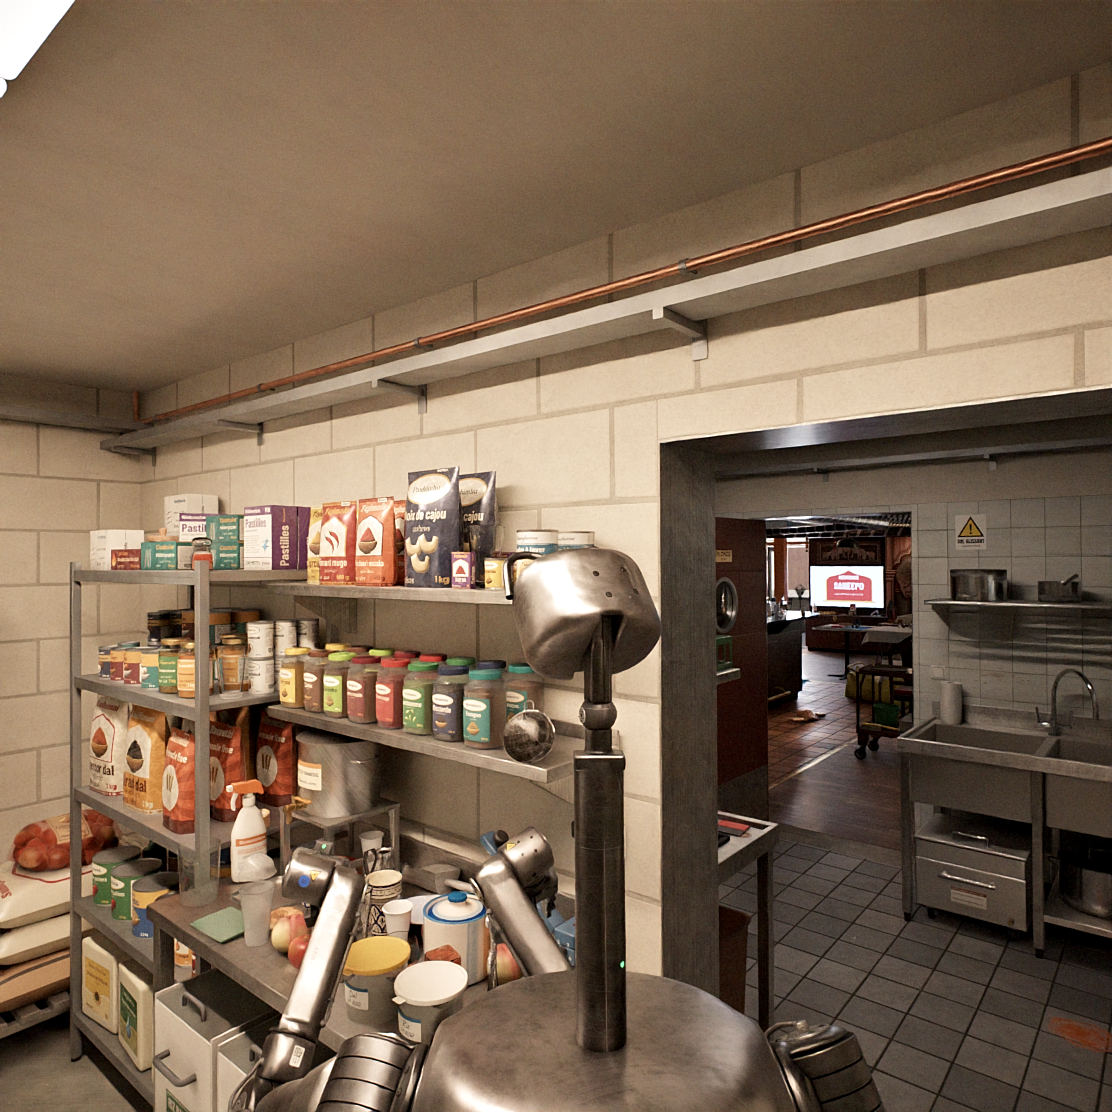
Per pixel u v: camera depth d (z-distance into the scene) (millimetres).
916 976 3230
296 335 2560
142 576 2347
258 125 1325
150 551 2387
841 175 1431
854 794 5712
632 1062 732
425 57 1149
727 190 1570
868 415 1397
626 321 1576
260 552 2362
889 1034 2839
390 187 1548
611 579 793
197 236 1775
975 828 3819
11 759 3061
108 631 3340
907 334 1356
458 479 1808
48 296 2169
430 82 1209
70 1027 2721
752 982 3192
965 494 4163
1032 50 1142
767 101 1265
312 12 1053
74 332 2510
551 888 1366
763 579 5024
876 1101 790
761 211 1533
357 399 2322
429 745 1770
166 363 2910
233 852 2093
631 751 1731
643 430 1712
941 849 3657
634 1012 824
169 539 2775
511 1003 845
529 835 1291
